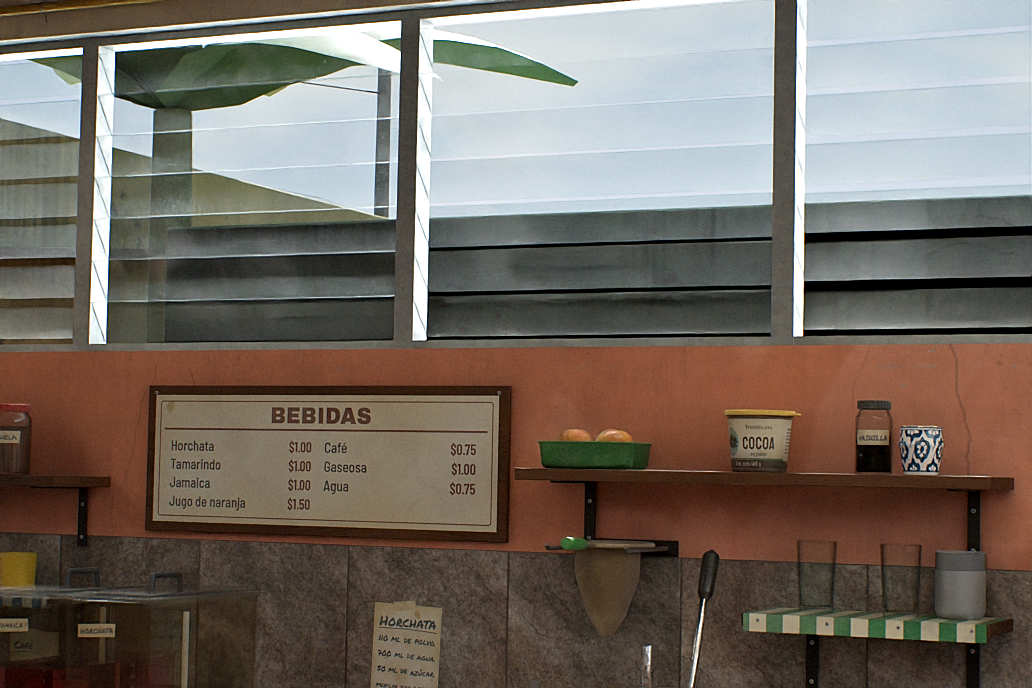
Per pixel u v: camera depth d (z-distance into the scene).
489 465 3.940
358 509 4.054
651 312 5.770
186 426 4.238
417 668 3.993
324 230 6.239
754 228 5.658
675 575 3.788
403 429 4.024
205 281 6.409
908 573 3.605
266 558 4.162
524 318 5.936
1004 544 3.538
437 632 3.980
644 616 3.809
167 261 6.475
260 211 8.320
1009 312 5.347
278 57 6.869
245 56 6.912
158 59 7.099
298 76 6.958
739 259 5.670
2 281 6.829
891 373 3.641
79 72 7.262
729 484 3.755
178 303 6.447
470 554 3.968
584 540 3.585
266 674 4.144
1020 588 3.522
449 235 6.057
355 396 4.074
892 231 5.493
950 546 3.577
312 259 6.250
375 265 6.156
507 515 3.924
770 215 5.641
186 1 4.333
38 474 4.416
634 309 5.793
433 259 6.074
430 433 3.998
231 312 6.361
